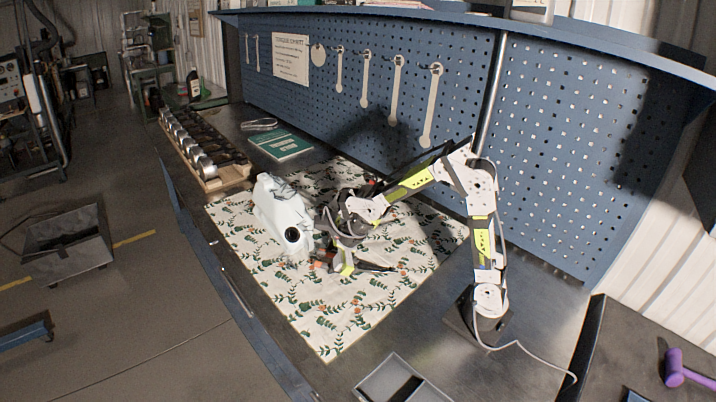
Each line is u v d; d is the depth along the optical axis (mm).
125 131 3796
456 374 498
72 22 5364
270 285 714
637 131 485
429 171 526
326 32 1216
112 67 6476
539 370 473
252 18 1670
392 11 704
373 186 675
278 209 797
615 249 570
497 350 536
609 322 536
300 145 1431
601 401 366
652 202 505
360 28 1067
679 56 366
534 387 441
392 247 850
